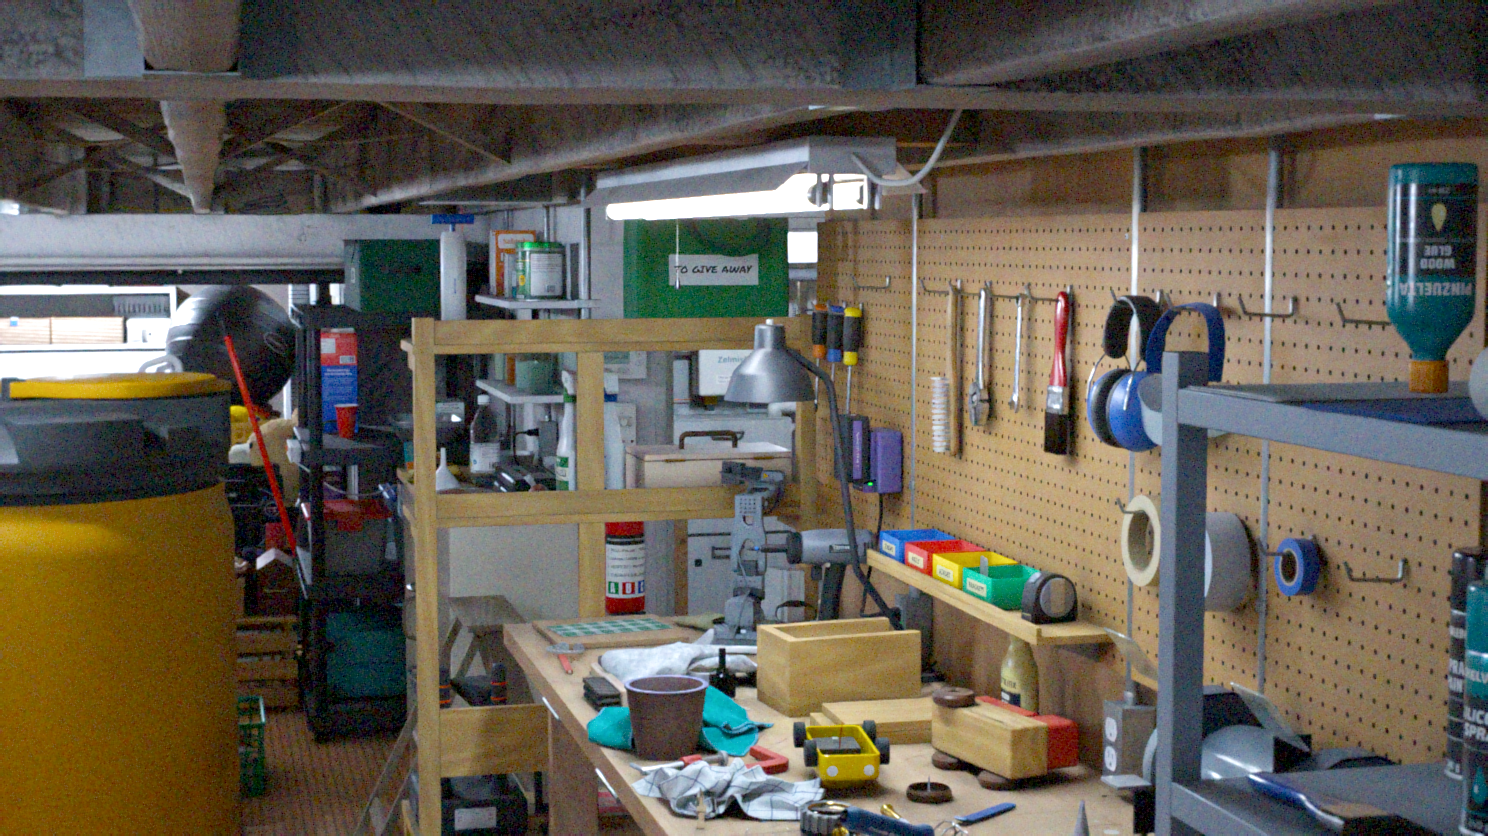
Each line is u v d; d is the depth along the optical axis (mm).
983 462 3209
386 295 6690
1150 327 2538
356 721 6787
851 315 3758
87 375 5666
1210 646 2490
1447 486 2005
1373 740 2143
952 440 3285
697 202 2790
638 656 3373
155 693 5239
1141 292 2654
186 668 5318
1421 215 1668
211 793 5427
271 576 7213
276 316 9926
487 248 7539
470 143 2960
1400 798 1749
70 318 10798
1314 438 1561
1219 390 1713
